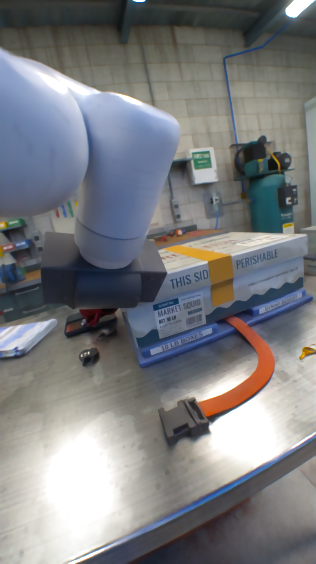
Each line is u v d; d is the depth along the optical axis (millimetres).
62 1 1522
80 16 1749
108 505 172
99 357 412
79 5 1583
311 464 809
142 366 355
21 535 160
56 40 1814
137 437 233
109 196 163
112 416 269
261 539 505
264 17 1990
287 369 280
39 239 2152
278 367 288
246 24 2192
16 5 1462
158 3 1713
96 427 256
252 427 215
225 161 2591
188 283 359
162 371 337
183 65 2186
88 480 196
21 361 451
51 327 591
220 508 171
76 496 183
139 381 325
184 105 2296
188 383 300
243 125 2546
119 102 127
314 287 2368
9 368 432
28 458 228
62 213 2202
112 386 325
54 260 207
